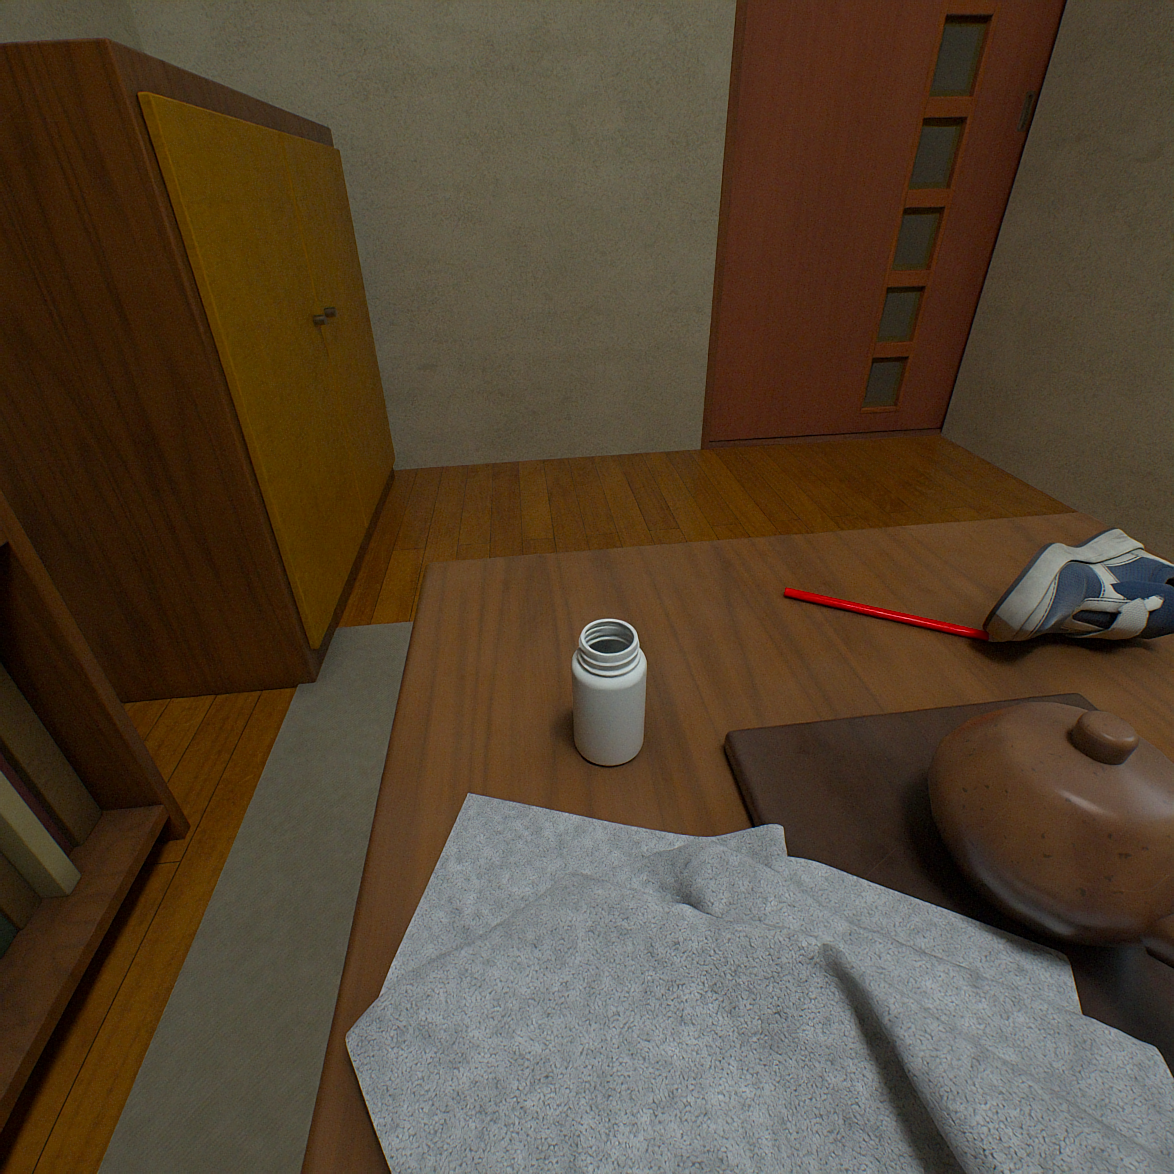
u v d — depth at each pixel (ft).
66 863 2.044
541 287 5.124
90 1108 1.738
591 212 4.871
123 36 3.856
